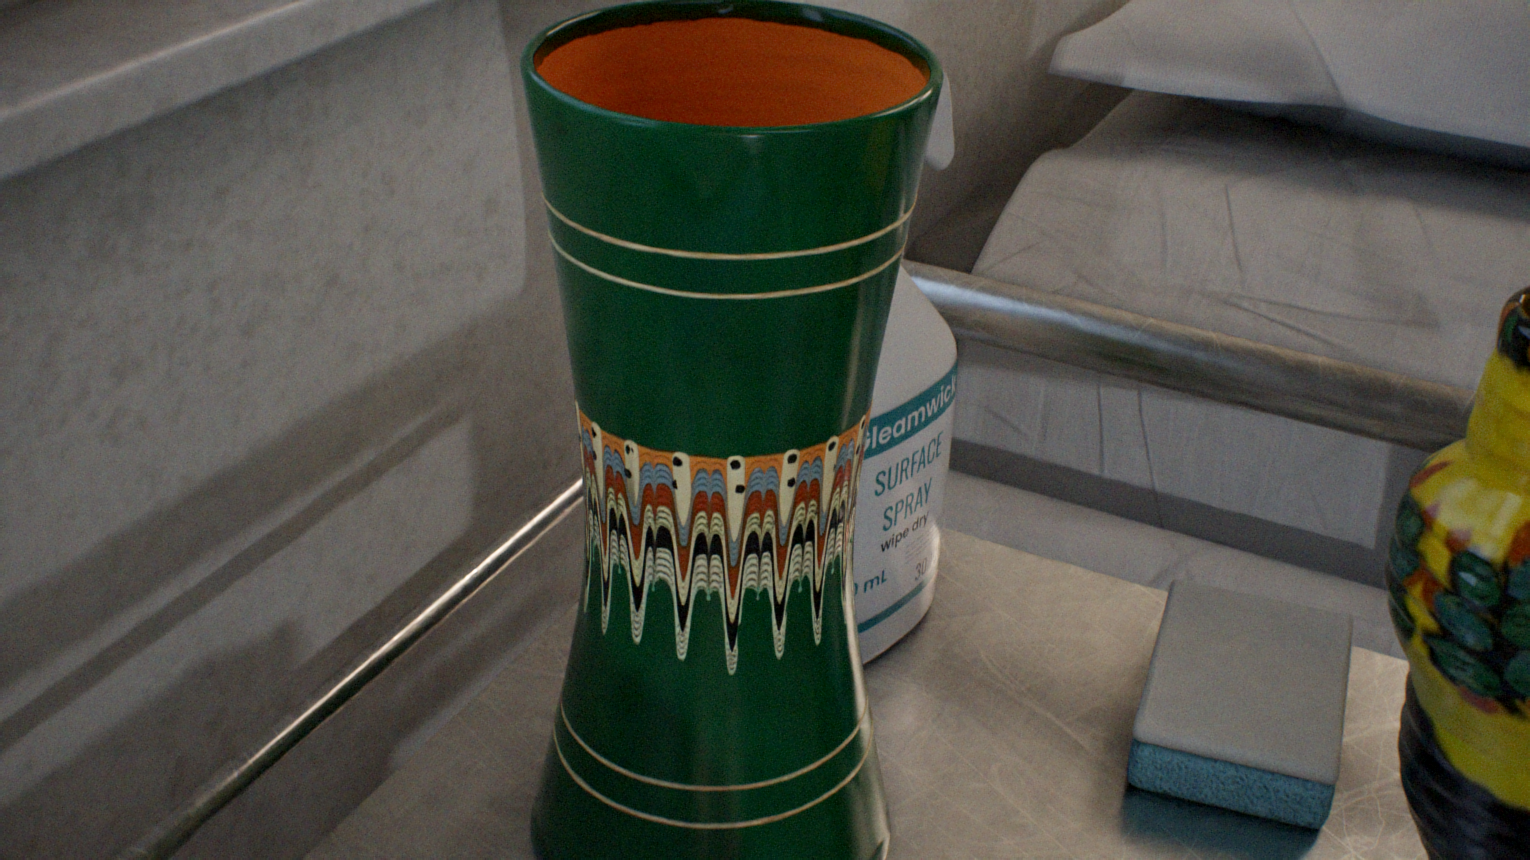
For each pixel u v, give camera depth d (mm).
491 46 670
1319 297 985
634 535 499
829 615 523
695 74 517
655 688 517
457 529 732
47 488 523
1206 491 1010
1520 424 475
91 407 531
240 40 517
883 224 457
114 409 540
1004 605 701
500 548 614
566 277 473
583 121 433
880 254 463
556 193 457
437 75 644
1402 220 1016
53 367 514
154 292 543
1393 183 1053
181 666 598
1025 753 625
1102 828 593
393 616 706
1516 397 475
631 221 442
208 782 506
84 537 542
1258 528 1004
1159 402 1004
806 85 515
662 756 523
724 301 449
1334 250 1002
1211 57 1069
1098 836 590
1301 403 661
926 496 652
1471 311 963
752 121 523
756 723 520
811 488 492
